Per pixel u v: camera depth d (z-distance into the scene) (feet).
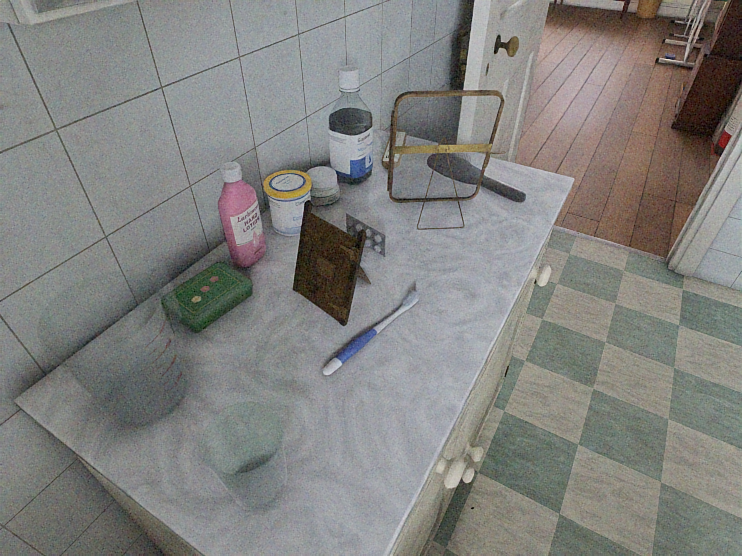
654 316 5.718
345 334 2.071
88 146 1.815
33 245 1.757
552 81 12.124
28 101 1.576
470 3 4.706
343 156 2.905
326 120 3.189
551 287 6.128
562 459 4.335
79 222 1.889
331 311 2.138
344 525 1.464
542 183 3.055
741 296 5.976
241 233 2.266
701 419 4.632
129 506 2.284
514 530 3.867
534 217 2.757
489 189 2.970
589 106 10.834
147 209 2.161
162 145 2.113
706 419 4.632
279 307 2.200
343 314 2.082
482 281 2.332
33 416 1.763
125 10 1.757
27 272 1.771
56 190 1.764
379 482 1.568
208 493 1.541
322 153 3.285
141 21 1.827
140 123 1.979
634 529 3.857
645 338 5.450
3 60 1.471
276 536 1.440
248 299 2.242
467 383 1.870
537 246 2.545
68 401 1.810
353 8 3.018
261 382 1.879
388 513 1.492
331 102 3.167
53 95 1.639
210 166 2.412
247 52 2.364
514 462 4.319
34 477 2.100
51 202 1.763
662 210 7.507
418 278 2.351
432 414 1.765
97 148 1.850
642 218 7.334
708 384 4.950
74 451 1.664
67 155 1.755
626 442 4.456
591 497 4.065
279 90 2.673
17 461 1.997
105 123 1.844
